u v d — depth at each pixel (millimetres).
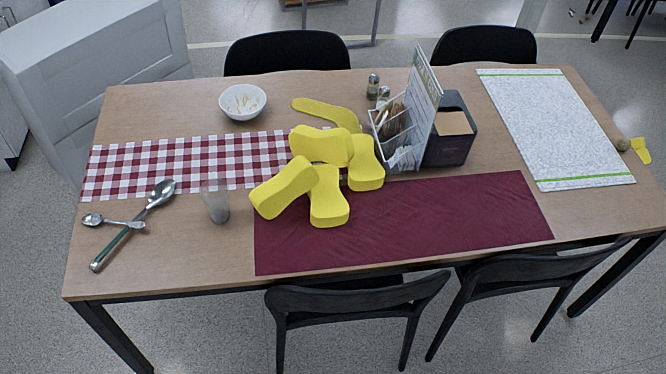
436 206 1280
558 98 1623
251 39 1659
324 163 1357
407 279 1952
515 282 1455
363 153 1327
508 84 1652
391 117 1368
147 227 1183
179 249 1148
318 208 1196
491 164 1396
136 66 1960
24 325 1701
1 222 1997
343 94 1561
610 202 1327
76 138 1894
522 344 1786
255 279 1110
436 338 1610
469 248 1198
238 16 3173
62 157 1884
